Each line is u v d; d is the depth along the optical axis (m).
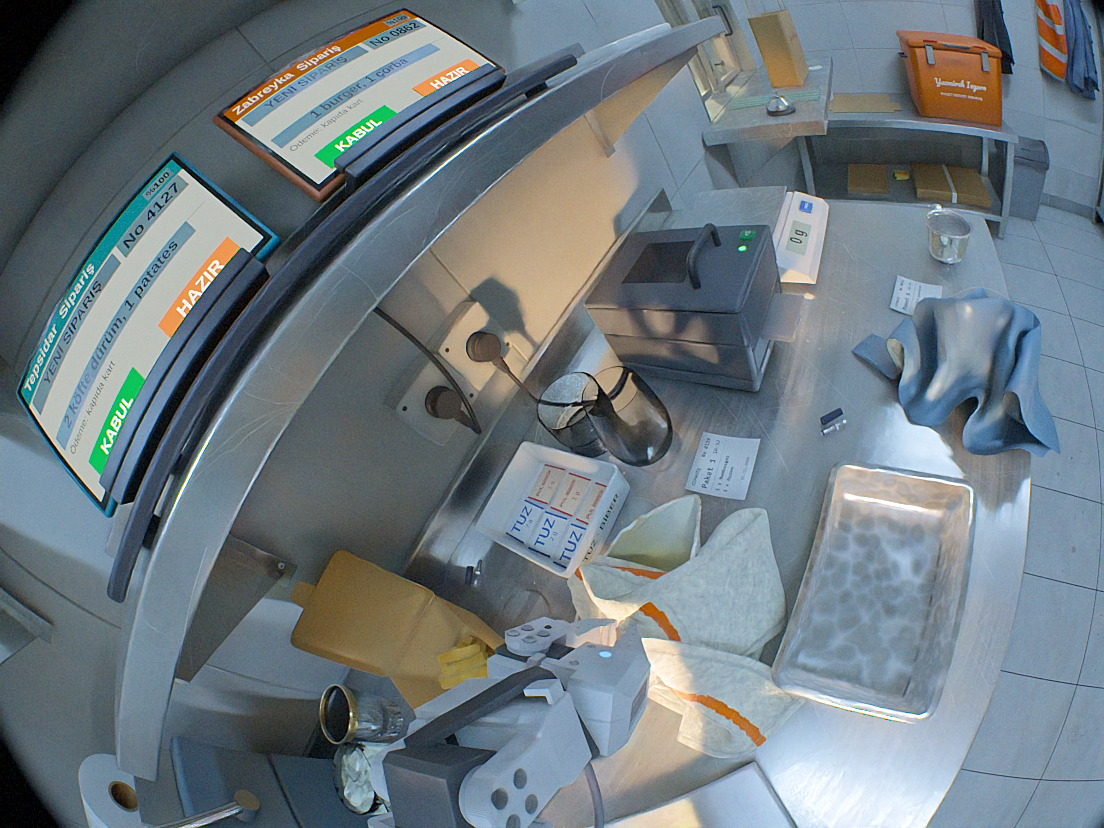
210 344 0.155
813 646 0.262
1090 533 0.472
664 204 0.737
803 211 0.518
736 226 0.398
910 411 0.314
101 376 0.114
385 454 0.443
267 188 0.267
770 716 0.242
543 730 0.094
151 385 0.130
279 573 0.334
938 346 0.286
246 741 0.291
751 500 0.368
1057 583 0.504
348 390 0.393
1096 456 0.538
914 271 0.396
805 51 1.319
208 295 0.149
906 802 0.135
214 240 0.155
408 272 0.417
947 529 0.243
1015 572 0.186
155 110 0.133
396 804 0.069
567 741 0.100
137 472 0.125
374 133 0.195
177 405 0.148
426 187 0.163
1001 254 1.082
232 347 0.131
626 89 0.475
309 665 0.381
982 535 0.223
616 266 0.462
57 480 0.134
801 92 0.771
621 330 0.457
